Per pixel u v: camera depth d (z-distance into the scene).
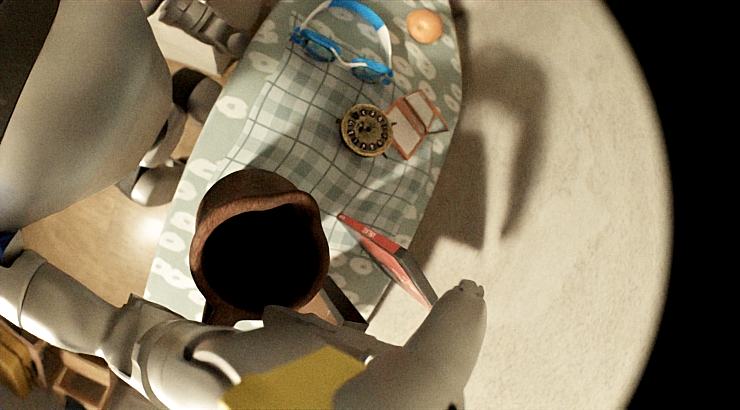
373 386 0.060
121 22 0.105
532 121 0.248
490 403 0.182
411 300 0.421
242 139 0.328
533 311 0.190
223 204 0.171
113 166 0.227
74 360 1.016
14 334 0.701
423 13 0.263
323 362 0.078
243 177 0.235
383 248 0.243
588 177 0.140
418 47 0.335
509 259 0.257
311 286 0.198
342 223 0.357
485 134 0.359
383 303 0.489
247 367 0.068
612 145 0.089
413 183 0.390
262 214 0.346
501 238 0.282
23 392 0.586
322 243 0.185
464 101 0.430
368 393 0.057
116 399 1.209
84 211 1.074
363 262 0.407
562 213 0.182
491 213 0.314
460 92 0.369
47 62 0.075
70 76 0.095
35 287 0.116
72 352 1.108
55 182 0.133
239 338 0.083
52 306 0.121
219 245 0.313
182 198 0.332
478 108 0.385
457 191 0.403
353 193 0.374
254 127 0.327
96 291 1.181
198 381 0.072
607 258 0.096
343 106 0.341
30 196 0.114
